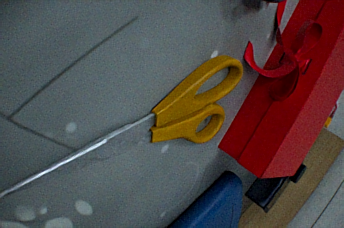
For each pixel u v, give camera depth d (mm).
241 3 214
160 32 173
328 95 325
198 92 234
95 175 196
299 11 278
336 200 535
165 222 314
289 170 364
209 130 263
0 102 121
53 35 126
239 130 297
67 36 131
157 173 251
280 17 264
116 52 158
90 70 151
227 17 211
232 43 233
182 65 203
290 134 277
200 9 187
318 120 348
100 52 150
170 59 192
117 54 159
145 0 153
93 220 219
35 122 141
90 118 168
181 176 285
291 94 271
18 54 117
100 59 152
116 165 207
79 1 126
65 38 131
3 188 144
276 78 283
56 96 144
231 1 205
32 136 144
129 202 243
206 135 258
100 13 138
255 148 283
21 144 141
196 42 201
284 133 270
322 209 532
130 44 162
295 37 264
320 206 537
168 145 241
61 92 145
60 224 193
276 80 258
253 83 295
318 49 261
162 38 177
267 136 278
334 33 254
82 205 200
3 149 133
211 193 334
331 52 254
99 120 174
